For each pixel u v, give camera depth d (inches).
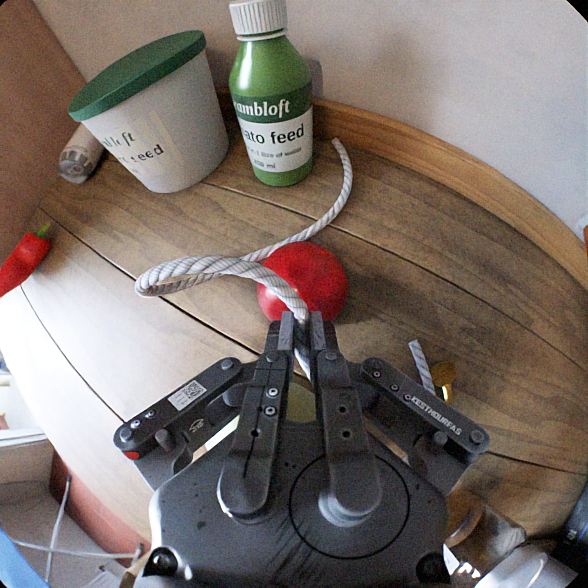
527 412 5.47
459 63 3.89
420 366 6.35
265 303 6.47
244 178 9.03
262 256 7.73
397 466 2.02
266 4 2.66
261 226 8.32
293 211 8.47
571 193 4.43
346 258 7.73
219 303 7.70
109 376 7.33
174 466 2.31
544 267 6.84
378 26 4.09
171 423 2.63
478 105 4.79
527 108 3.56
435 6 2.54
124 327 7.79
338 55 5.77
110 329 7.83
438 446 2.16
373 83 6.33
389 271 7.48
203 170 8.78
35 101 7.01
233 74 4.61
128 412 6.92
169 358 7.35
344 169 8.54
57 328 8.13
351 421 2.44
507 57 2.63
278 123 5.74
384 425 3.25
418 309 7.06
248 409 2.66
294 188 8.67
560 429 4.81
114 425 6.80
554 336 6.02
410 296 7.20
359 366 3.80
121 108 4.57
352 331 7.09
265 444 2.22
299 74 4.55
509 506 4.35
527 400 5.61
